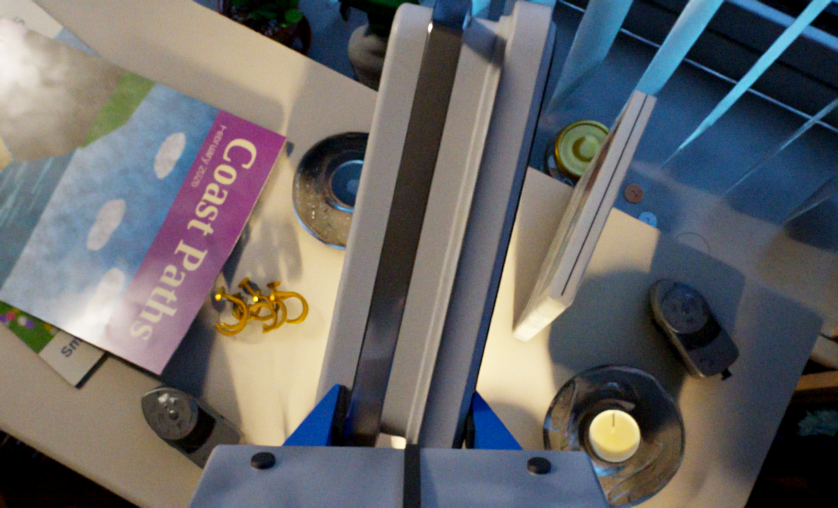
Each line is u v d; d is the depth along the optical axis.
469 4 0.252
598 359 0.639
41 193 0.659
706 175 1.036
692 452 0.626
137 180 0.660
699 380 0.636
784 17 0.920
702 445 0.627
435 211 0.285
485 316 0.269
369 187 0.285
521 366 0.638
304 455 0.210
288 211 0.662
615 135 0.481
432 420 0.271
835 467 0.728
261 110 0.679
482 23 0.282
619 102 1.054
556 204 0.663
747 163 1.038
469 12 0.250
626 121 0.475
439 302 0.287
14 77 0.676
